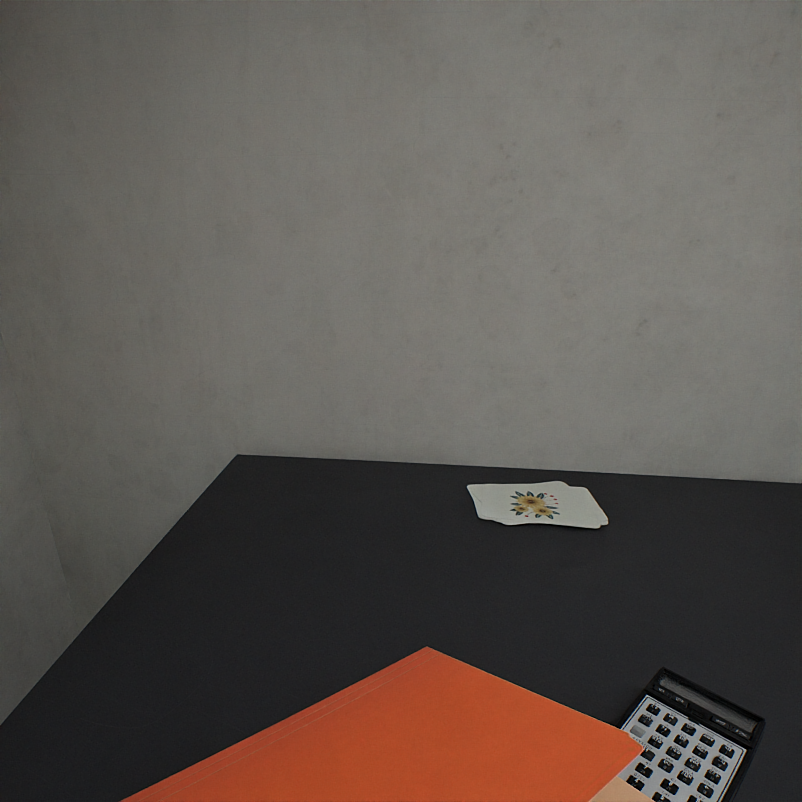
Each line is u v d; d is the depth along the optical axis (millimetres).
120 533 1092
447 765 322
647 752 348
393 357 866
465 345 843
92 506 1074
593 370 830
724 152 686
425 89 706
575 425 870
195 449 986
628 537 649
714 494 759
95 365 944
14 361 963
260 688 433
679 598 537
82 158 801
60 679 438
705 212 718
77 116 777
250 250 827
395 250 798
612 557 609
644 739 358
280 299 852
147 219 827
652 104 676
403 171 752
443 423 901
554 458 899
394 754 341
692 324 781
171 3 701
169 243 838
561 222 751
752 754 339
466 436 904
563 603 533
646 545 632
